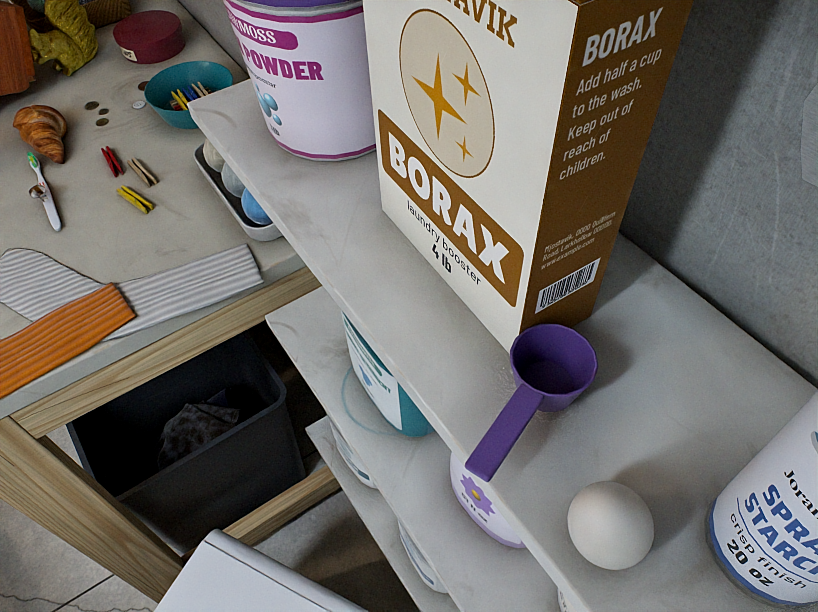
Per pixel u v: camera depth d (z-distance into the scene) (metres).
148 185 0.973
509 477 0.361
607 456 0.367
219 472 1.310
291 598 0.987
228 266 0.864
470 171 0.347
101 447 1.356
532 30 0.251
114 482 1.289
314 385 0.796
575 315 0.413
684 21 0.263
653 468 0.361
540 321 0.389
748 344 0.411
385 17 0.352
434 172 0.386
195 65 1.111
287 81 0.472
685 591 0.321
